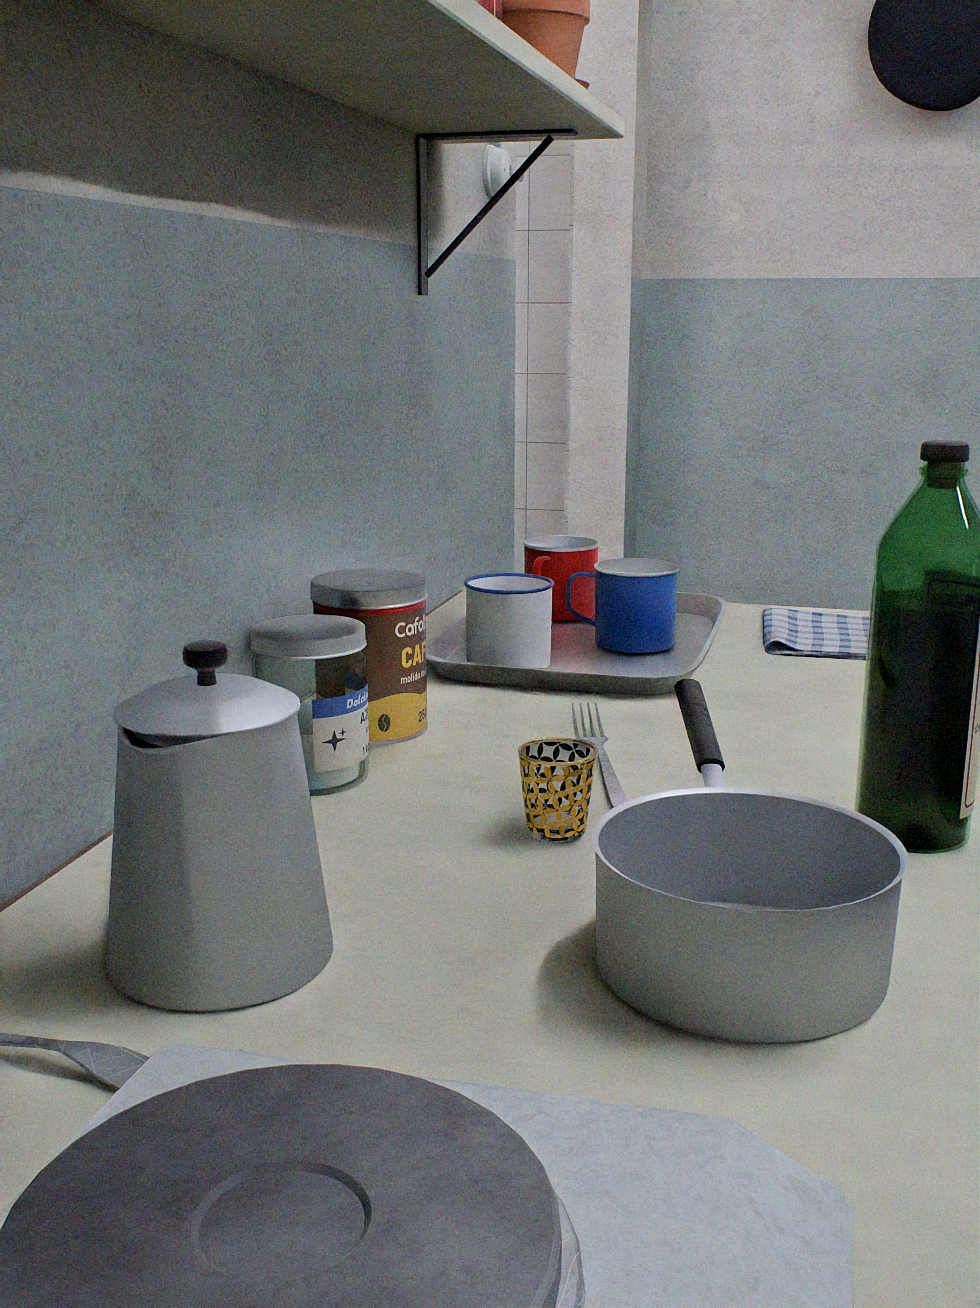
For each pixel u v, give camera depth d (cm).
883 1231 47.5
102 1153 37.4
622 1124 42.0
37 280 74.3
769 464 277.4
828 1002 59.2
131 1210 35.1
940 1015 62.0
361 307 122.3
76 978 65.3
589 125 127.0
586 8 124.5
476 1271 32.9
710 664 123.4
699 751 76.5
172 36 86.0
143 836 60.0
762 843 72.0
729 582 285.9
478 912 72.5
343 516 121.6
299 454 111.0
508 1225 34.5
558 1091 55.9
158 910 60.7
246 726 60.6
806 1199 40.4
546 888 75.5
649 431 282.6
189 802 59.7
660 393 279.9
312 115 108.9
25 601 75.3
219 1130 38.5
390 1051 58.9
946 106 244.7
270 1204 35.6
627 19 248.7
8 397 72.5
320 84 104.2
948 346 262.3
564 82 109.1
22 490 74.3
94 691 83.0
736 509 281.6
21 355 73.4
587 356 266.4
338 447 119.3
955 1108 54.8
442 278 144.9
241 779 60.8
